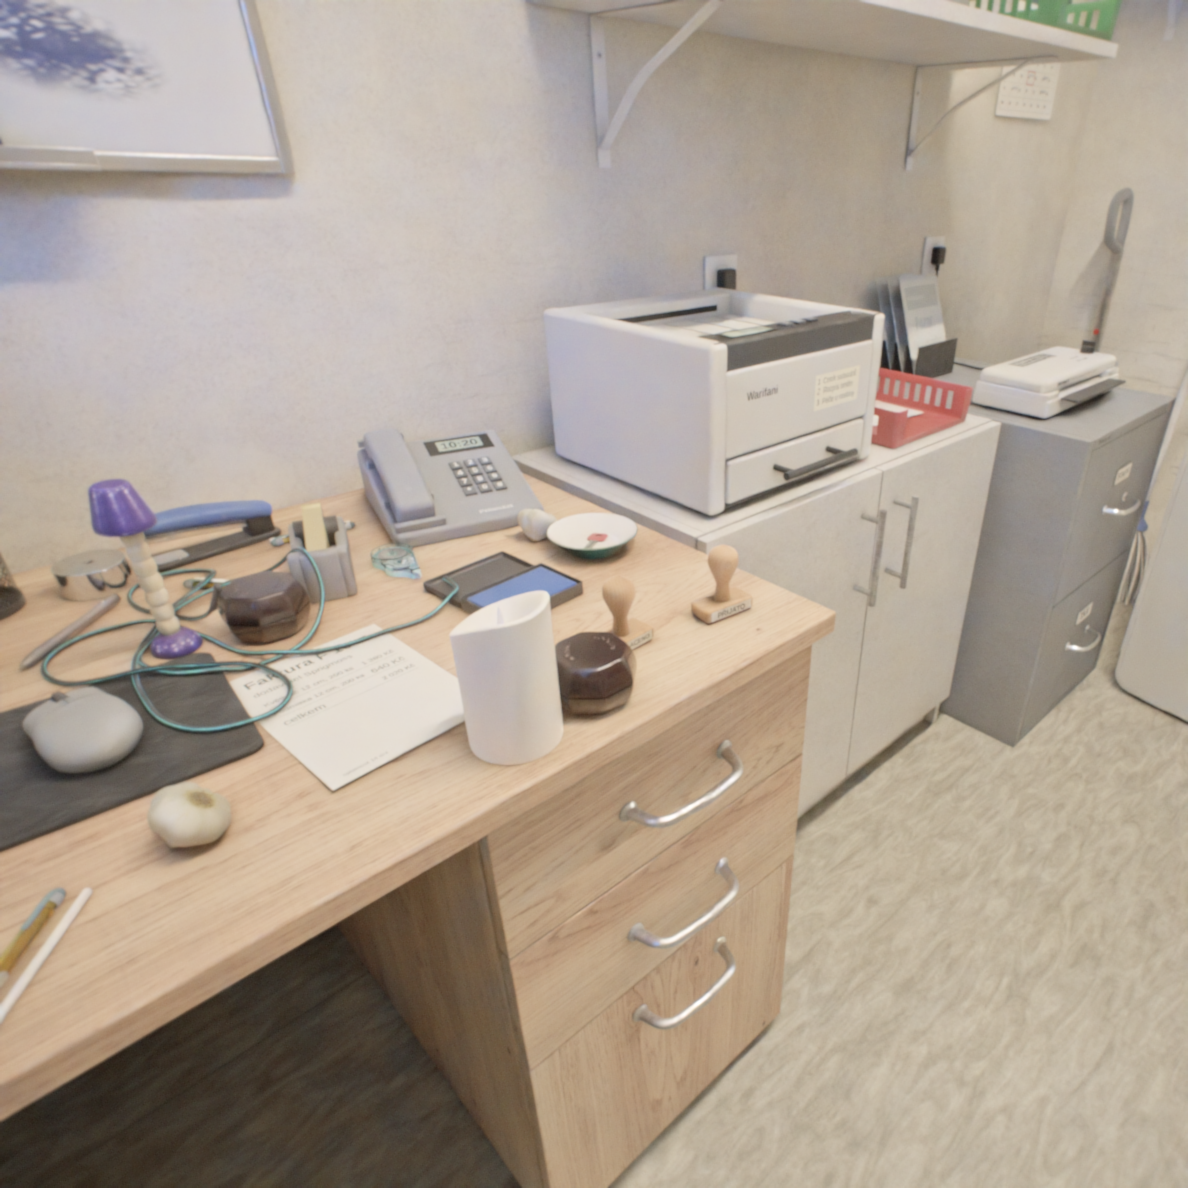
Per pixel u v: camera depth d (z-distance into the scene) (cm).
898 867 149.5
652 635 78.4
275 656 74.6
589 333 111.0
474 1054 92.5
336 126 96.4
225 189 91.0
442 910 79.5
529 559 94.4
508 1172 103.8
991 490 162.0
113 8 79.0
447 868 72.8
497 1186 102.4
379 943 110.7
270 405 102.1
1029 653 168.9
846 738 152.6
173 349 92.8
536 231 119.4
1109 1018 123.5
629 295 135.7
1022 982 128.7
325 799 58.9
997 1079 115.0
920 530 143.5
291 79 91.7
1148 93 214.5
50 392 86.6
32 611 82.2
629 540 93.8
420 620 81.0
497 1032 81.1
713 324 126.5
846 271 174.5
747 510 111.1
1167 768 175.1
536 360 127.4
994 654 175.2
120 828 56.2
